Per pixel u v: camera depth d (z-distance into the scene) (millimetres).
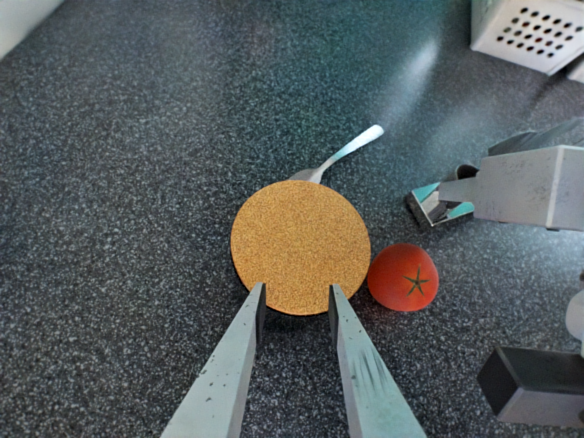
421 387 305
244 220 231
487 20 501
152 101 400
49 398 259
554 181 171
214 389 114
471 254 375
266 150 394
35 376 264
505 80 523
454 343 328
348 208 248
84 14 445
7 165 337
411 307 297
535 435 302
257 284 186
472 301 350
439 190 352
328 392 291
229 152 385
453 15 581
